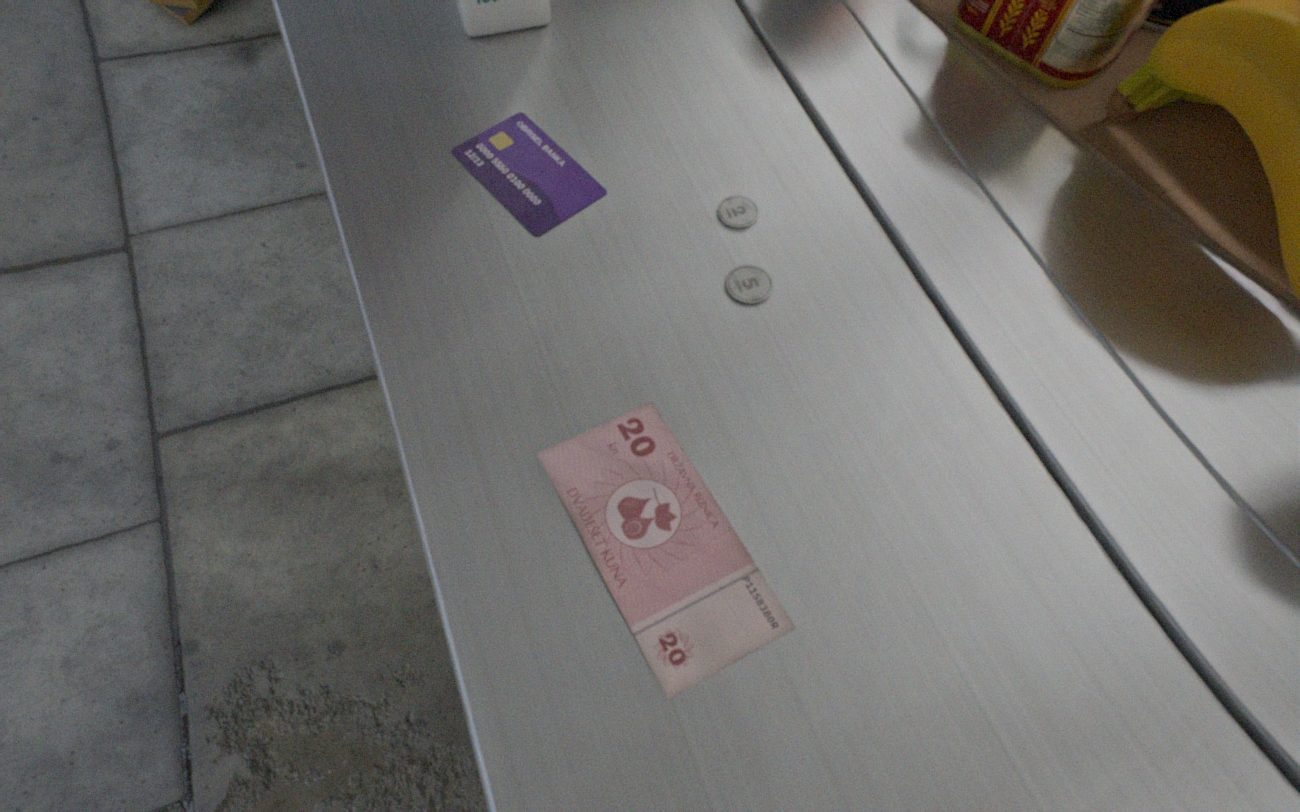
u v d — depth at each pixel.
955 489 0.399
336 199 0.482
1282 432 0.416
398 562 1.319
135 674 1.236
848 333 0.442
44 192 1.671
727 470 0.402
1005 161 0.502
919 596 0.373
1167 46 0.448
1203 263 0.465
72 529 1.341
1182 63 0.441
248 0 1.961
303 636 1.262
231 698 1.220
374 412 1.449
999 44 0.533
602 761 0.339
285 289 1.573
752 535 0.386
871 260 0.466
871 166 0.500
